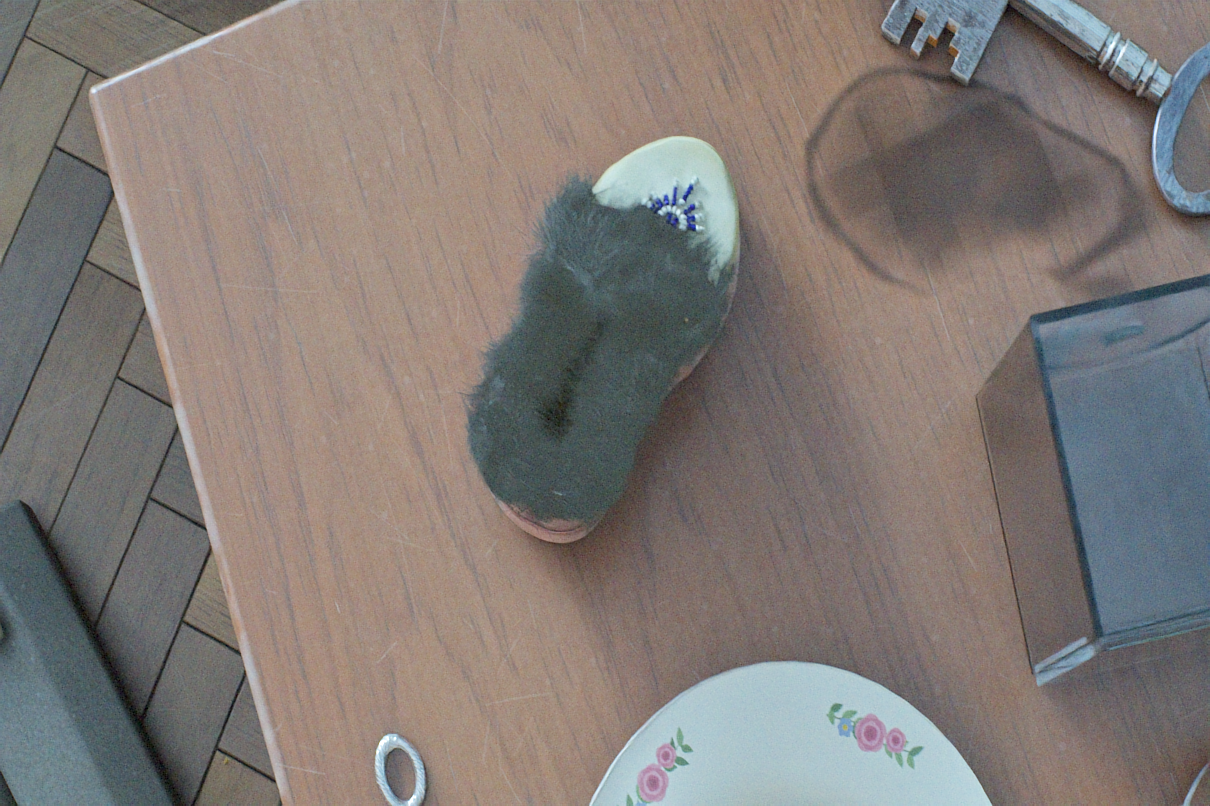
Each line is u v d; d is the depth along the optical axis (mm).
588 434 494
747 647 542
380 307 564
